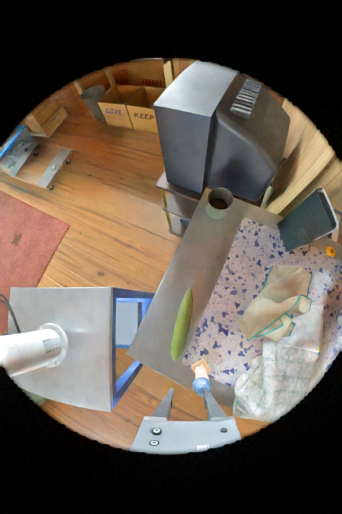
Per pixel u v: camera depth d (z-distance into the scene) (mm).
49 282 1348
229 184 601
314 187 343
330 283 405
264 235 458
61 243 1420
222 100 392
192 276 455
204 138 435
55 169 1479
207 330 418
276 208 532
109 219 1417
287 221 410
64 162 1506
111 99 1560
